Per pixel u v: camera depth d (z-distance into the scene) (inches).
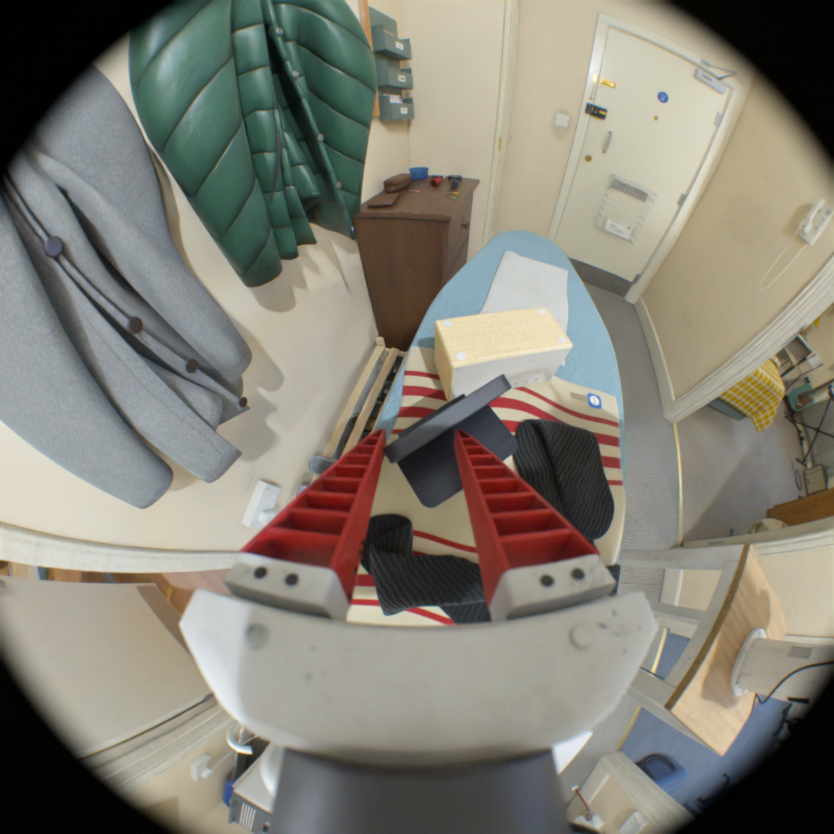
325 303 28.77
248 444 22.47
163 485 9.85
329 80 6.75
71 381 3.50
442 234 25.26
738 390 34.53
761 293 16.49
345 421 37.95
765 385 27.63
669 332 47.43
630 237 48.07
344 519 3.41
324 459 34.32
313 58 4.95
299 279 22.74
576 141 31.93
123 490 7.40
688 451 42.32
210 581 34.32
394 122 22.75
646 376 52.26
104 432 5.48
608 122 23.82
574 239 57.88
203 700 15.18
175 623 26.18
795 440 36.75
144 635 17.58
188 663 19.65
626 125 22.09
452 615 7.52
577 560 2.43
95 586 16.16
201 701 15.85
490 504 3.93
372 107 9.96
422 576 8.06
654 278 53.47
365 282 36.46
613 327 60.11
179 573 34.11
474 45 10.62
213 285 13.62
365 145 13.00
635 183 34.05
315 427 35.17
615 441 10.71
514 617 2.13
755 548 13.94
